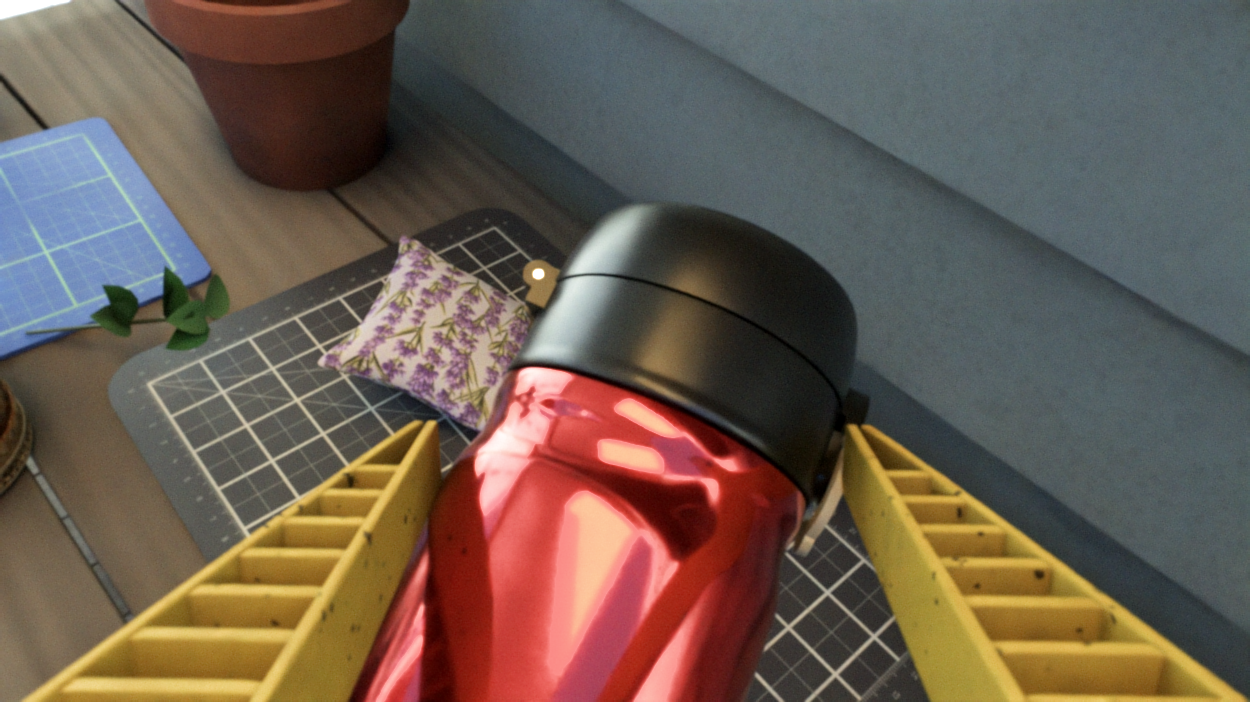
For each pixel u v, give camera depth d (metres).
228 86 0.480
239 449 0.410
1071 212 0.331
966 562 0.118
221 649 0.103
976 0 0.328
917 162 0.366
